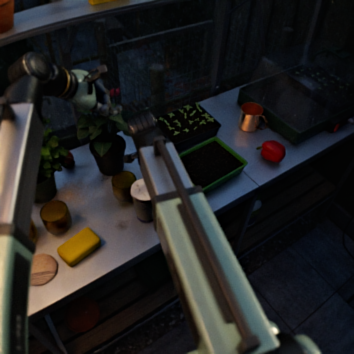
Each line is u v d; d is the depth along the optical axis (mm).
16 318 369
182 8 2708
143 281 1428
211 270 416
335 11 1665
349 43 1703
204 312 401
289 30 1714
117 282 1419
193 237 473
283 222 1681
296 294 1732
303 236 1985
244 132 1315
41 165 883
